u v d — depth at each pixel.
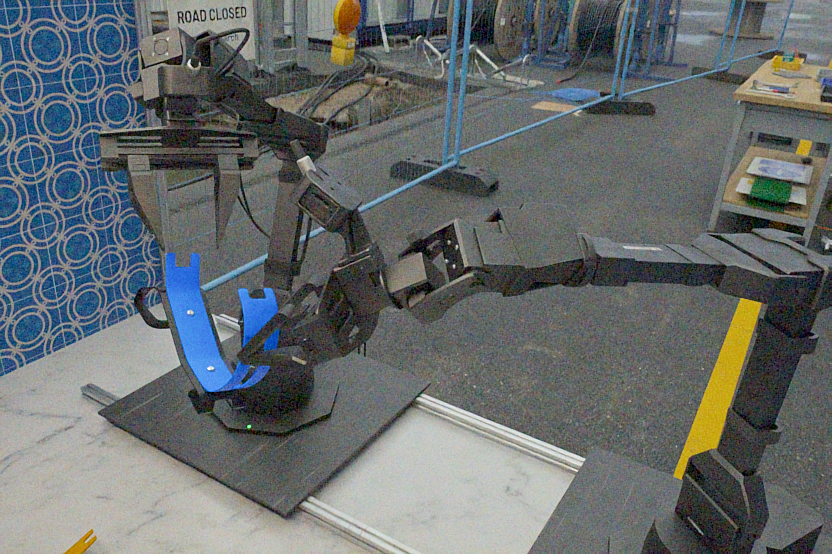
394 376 1.243
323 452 1.051
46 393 1.185
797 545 0.882
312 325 0.525
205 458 1.024
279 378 1.087
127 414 1.105
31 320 1.241
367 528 0.929
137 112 1.312
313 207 0.551
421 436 1.139
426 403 1.188
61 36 1.149
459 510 0.997
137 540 0.916
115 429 1.112
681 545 0.816
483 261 0.540
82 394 1.176
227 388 0.641
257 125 0.972
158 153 0.699
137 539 0.917
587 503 0.986
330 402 1.148
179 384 1.185
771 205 4.403
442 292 0.551
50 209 1.215
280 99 8.254
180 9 2.573
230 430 1.079
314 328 0.525
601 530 0.942
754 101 4.138
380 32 11.213
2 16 1.062
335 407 1.152
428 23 11.208
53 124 1.178
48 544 0.902
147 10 1.249
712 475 0.800
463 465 1.082
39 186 1.186
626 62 7.534
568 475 1.075
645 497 1.003
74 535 0.917
